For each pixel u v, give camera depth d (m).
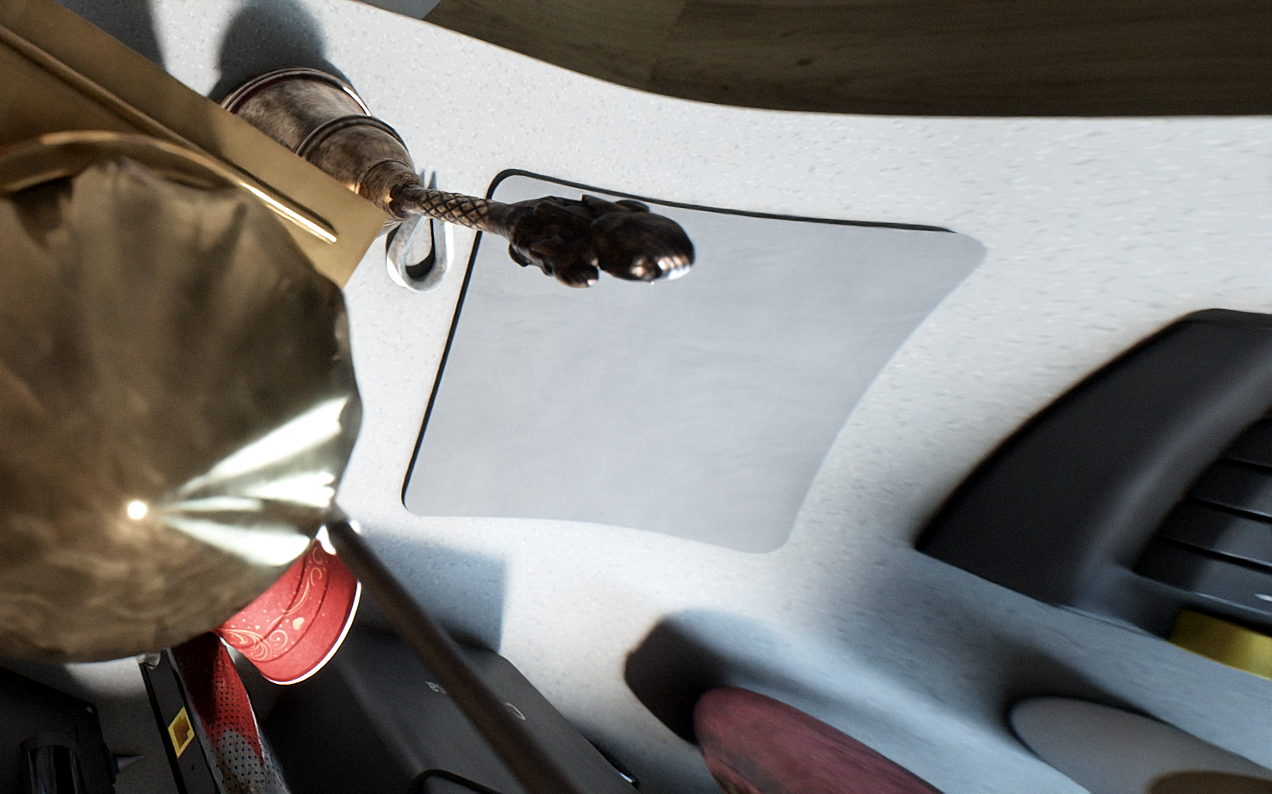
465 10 1.102
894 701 0.440
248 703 0.291
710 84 1.193
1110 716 0.434
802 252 0.377
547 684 0.427
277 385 0.104
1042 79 1.245
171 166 0.121
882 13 1.197
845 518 0.419
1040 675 0.438
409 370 0.364
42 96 0.150
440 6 1.095
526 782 0.083
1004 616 0.432
